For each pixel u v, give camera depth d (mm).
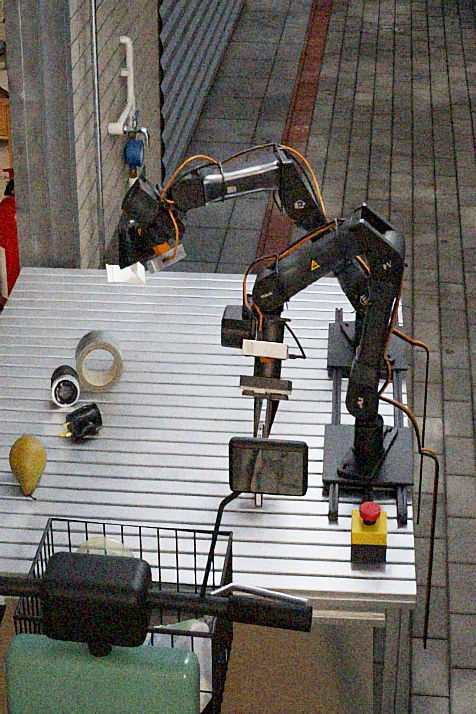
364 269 3008
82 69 4112
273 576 2440
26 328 3217
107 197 4582
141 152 4835
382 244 2493
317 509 2610
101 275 3451
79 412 2800
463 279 5220
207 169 2858
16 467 2648
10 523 2570
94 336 2942
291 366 3068
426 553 3782
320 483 2683
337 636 3110
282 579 2432
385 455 2708
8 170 4337
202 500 2636
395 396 2915
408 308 5004
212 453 2773
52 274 3459
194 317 3261
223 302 3325
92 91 4268
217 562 2474
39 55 3875
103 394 2965
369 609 2423
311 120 6679
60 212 4106
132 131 4532
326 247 2533
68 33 3873
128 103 4717
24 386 2994
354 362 2638
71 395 2913
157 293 3366
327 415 2893
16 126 3981
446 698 3294
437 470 2708
